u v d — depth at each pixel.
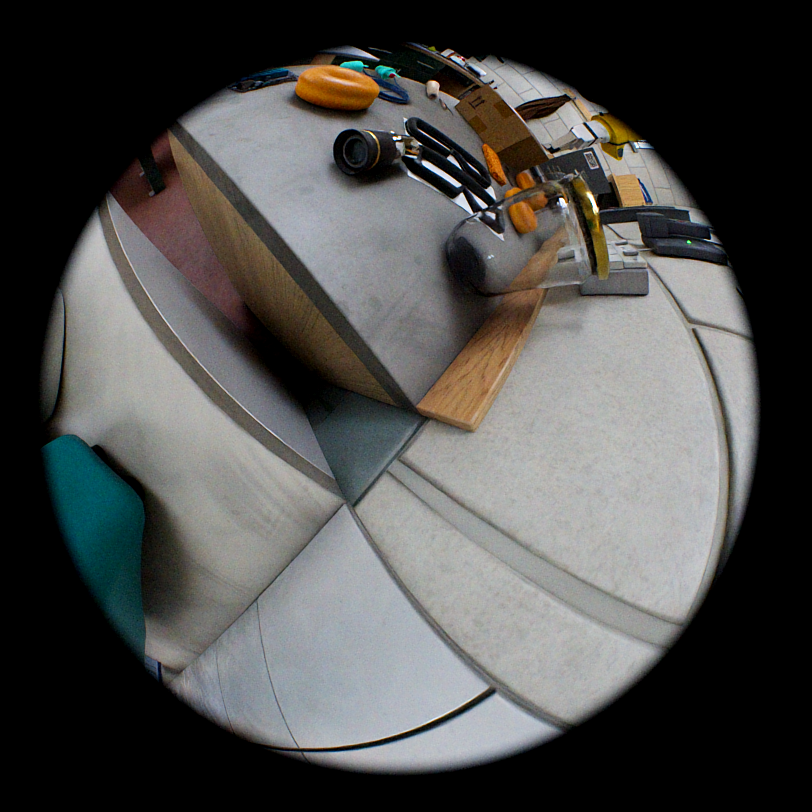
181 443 0.070
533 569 0.055
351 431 0.239
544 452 0.087
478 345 0.171
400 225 0.120
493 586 0.057
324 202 0.085
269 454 0.106
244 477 0.097
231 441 0.090
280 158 0.051
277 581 0.109
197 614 0.059
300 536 0.125
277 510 0.112
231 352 0.215
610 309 0.104
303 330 0.229
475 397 0.128
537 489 0.077
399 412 0.204
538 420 0.102
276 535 0.113
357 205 0.097
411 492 0.126
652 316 0.064
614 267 0.087
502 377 0.129
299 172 0.065
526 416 0.110
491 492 0.092
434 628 0.052
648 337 0.064
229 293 0.590
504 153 0.155
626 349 0.077
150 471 0.055
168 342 0.062
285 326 0.305
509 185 0.208
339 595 0.081
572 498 0.062
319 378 0.591
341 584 0.087
